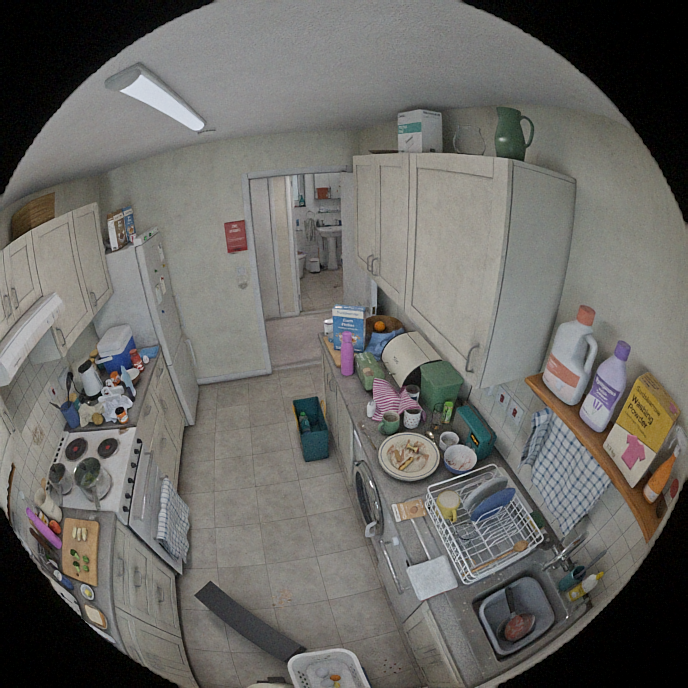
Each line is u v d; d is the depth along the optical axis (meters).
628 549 0.504
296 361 3.720
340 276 6.026
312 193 5.758
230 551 1.819
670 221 0.357
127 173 2.112
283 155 2.443
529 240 0.778
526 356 1.011
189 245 2.642
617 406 0.709
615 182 0.542
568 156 0.690
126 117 0.706
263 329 3.241
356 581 1.658
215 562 1.731
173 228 2.519
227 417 2.954
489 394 1.411
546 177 0.683
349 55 0.563
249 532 1.961
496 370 1.002
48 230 1.065
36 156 0.446
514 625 0.737
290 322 4.527
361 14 0.302
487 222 0.815
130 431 1.553
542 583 0.813
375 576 1.681
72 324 1.402
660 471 0.416
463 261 0.981
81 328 1.500
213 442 2.680
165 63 0.382
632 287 0.604
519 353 0.993
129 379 1.765
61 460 1.287
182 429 2.556
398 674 1.036
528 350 0.999
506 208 0.715
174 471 2.129
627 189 0.503
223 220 2.615
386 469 1.316
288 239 4.106
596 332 0.784
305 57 0.567
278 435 2.766
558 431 0.914
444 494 1.114
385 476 1.327
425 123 1.161
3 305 0.714
